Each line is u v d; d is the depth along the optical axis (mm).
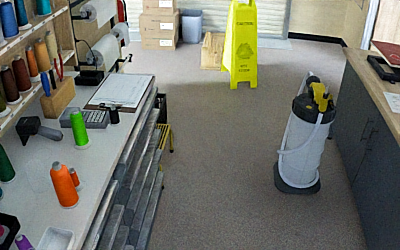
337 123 2378
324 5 4141
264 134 2653
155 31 3914
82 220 845
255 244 1796
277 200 2072
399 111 1494
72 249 765
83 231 817
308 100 1908
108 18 1777
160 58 3849
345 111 2213
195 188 2166
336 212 1967
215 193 2130
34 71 1217
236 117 2849
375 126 1689
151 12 3859
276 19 4319
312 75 1990
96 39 2011
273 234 1851
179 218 1957
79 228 822
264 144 2547
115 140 1137
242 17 2956
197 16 4331
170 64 3711
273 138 2610
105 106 1279
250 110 2942
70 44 1479
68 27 1428
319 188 2133
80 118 1041
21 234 721
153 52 4000
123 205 1107
